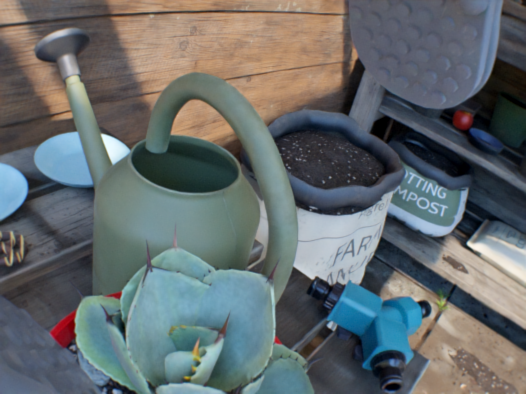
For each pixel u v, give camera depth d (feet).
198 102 2.660
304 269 2.411
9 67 1.591
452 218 4.297
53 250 1.298
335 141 2.847
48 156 1.650
